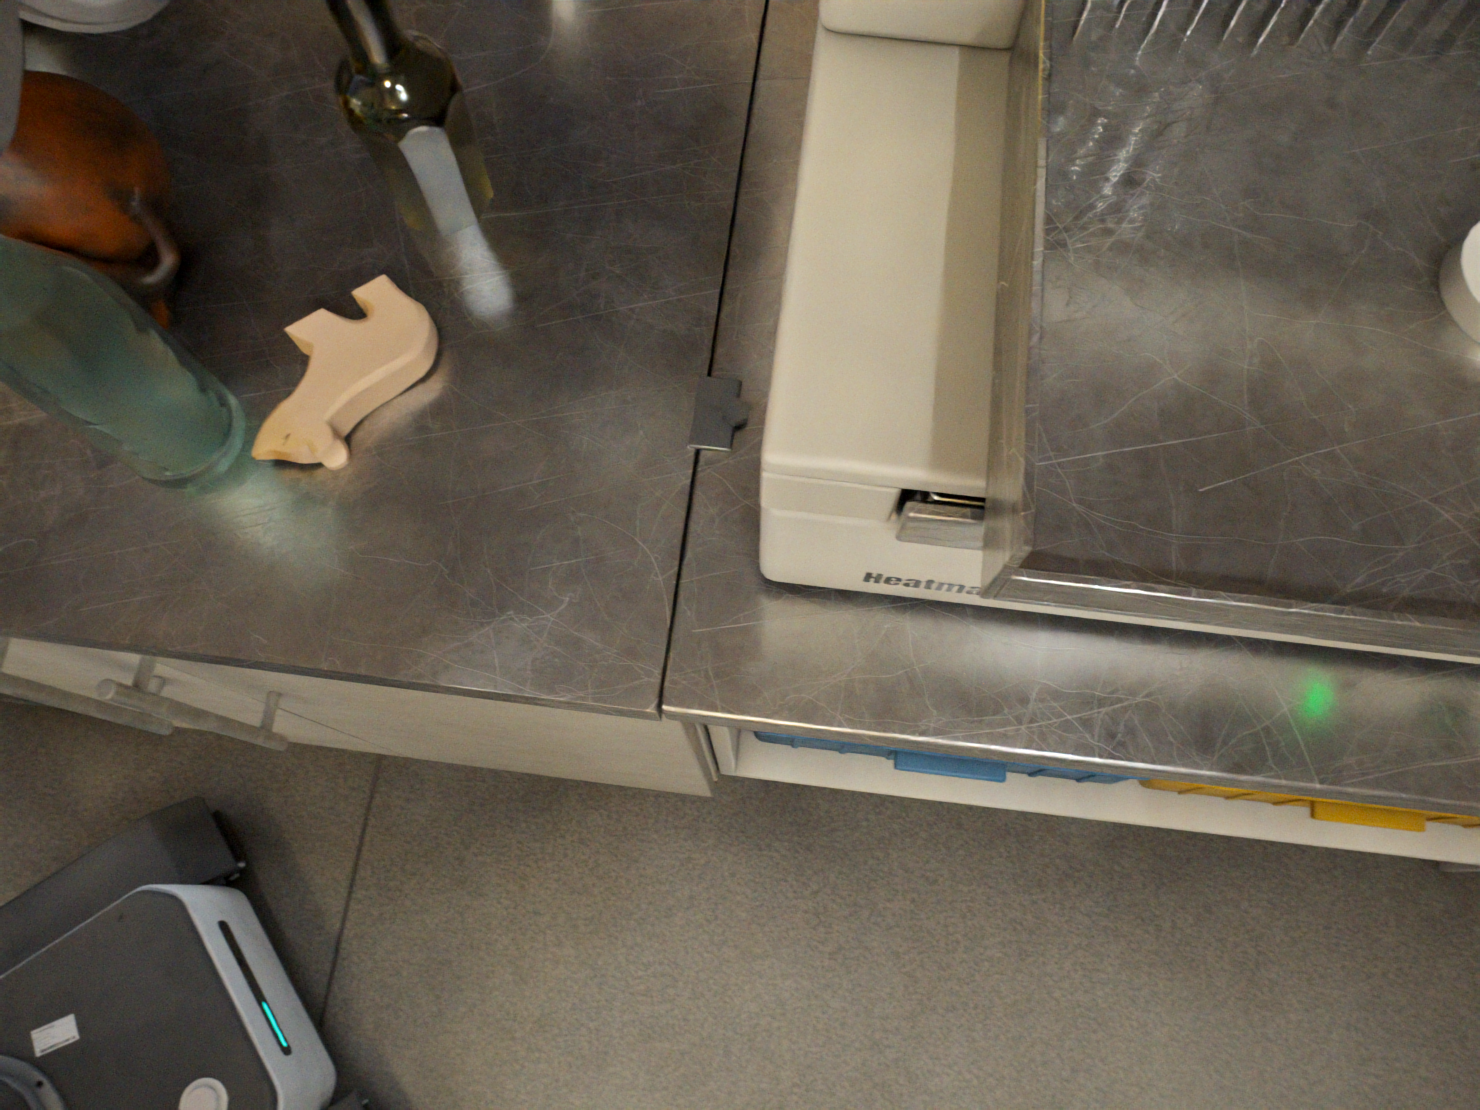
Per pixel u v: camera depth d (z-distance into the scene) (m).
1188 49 0.405
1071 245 0.377
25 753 1.373
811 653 0.503
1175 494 0.347
